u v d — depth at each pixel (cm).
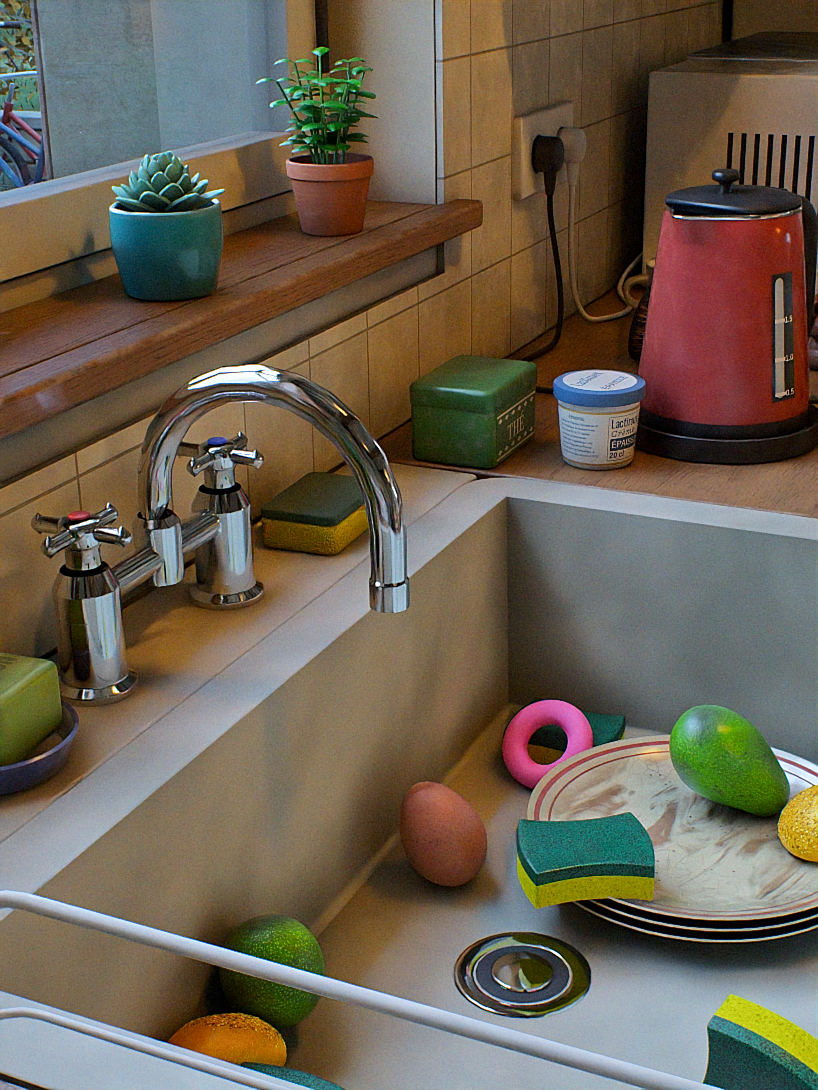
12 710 88.9
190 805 94.1
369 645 113.7
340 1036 100.3
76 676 99.9
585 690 137.2
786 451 141.4
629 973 105.7
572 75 181.9
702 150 193.5
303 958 95.2
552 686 138.5
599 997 103.5
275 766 103.1
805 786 121.1
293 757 105.2
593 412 137.6
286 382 97.0
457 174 156.9
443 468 141.8
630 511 130.5
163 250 115.7
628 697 135.7
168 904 93.2
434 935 110.0
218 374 98.9
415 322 153.0
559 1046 50.6
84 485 108.4
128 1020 90.7
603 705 136.9
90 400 103.4
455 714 130.1
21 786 89.7
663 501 132.5
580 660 136.5
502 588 136.3
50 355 104.4
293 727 104.7
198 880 96.0
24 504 102.8
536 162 171.1
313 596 115.5
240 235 141.7
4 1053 69.7
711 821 118.2
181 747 94.9
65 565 100.2
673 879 111.3
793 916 106.5
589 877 106.2
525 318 179.4
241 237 140.8
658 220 198.8
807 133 187.7
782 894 108.6
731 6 241.6
